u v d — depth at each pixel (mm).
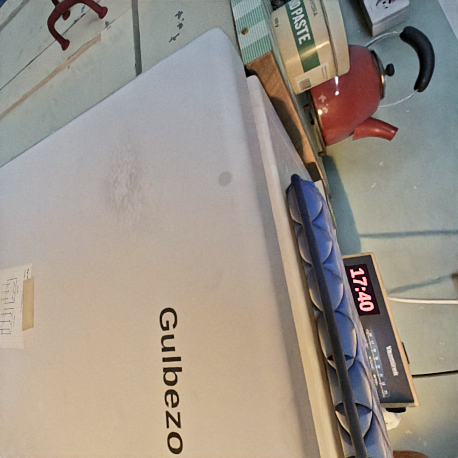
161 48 351
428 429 516
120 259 200
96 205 226
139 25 385
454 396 508
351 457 171
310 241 200
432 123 606
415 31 468
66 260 231
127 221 204
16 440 218
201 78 195
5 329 249
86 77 442
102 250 212
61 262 234
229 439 138
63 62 474
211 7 321
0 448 226
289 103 321
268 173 227
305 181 209
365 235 629
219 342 151
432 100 615
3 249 286
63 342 213
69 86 463
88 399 190
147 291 182
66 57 471
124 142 223
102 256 210
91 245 219
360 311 391
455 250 546
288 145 328
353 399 173
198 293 163
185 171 186
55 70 486
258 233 158
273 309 147
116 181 219
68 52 471
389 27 685
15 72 566
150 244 189
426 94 623
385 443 189
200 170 180
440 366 525
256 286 148
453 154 577
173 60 213
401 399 343
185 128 193
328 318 188
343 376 176
